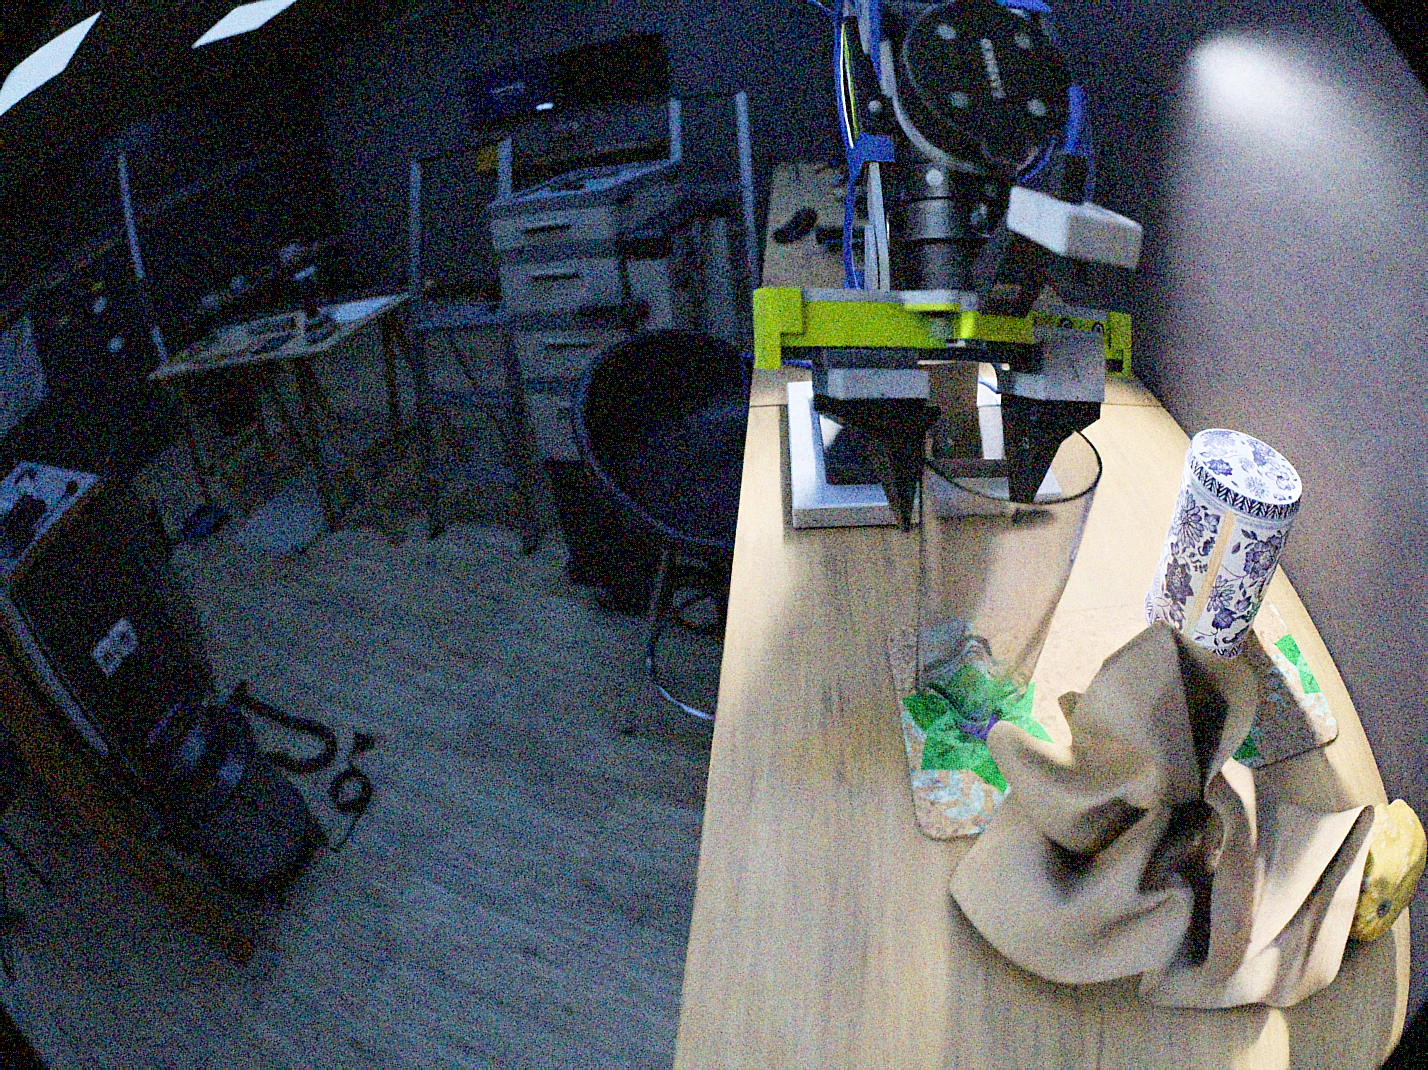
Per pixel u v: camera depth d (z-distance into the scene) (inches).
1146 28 15.26
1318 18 5.39
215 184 142.18
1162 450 19.82
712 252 64.55
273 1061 36.17
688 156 155.39
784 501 19.55
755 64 135.27
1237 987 6.78
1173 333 20.62
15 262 78.76
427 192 181.81
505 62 149.46
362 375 157.27
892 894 10.39
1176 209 18.25
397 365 157.96
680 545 41.11
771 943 9.98
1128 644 9.54
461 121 164.08
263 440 125.73
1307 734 10.45
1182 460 19.26
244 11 88.44
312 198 182.35
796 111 140.22
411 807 60.08
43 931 37.05
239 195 153.25
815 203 53.18
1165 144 17.52
